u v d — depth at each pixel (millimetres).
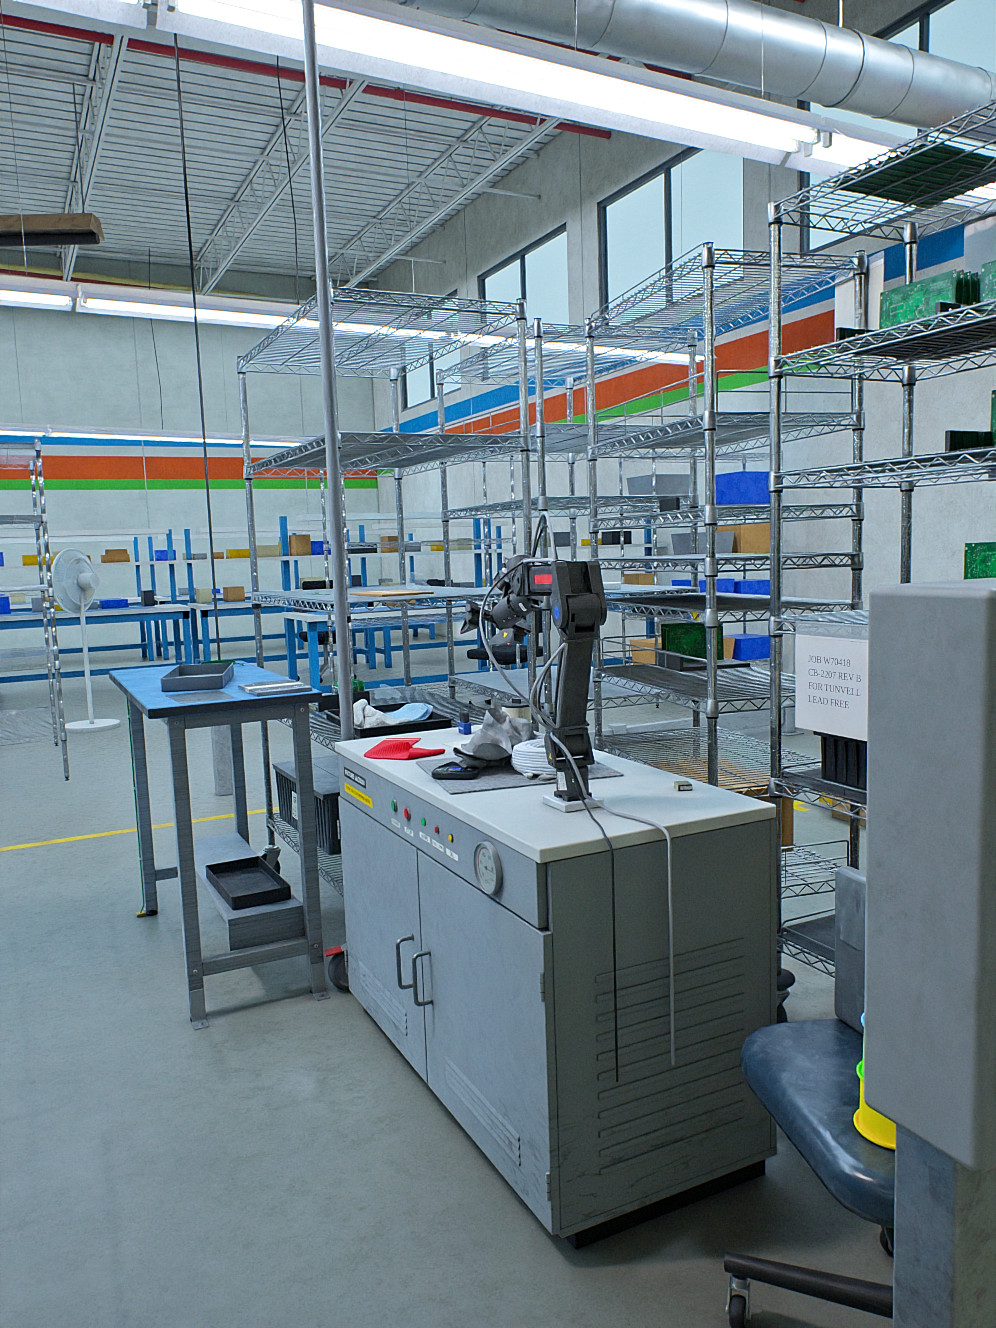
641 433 2755
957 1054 455
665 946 1729
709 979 1781
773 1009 1858
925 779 458
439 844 1983
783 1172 1922
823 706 2154
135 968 2996
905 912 475
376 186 11753
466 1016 1934
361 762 2386
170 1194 1921
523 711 2538
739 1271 1533
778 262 2183
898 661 466
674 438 2899
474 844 1829
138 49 7638
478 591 3015
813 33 4772
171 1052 2476
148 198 11859
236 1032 2568
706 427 2399
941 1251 504
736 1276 1547
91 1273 1714
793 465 7789
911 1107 482
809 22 4783
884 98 5123
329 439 2529
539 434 3099
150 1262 1736
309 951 2757
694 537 3369
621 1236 1760
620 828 1698
